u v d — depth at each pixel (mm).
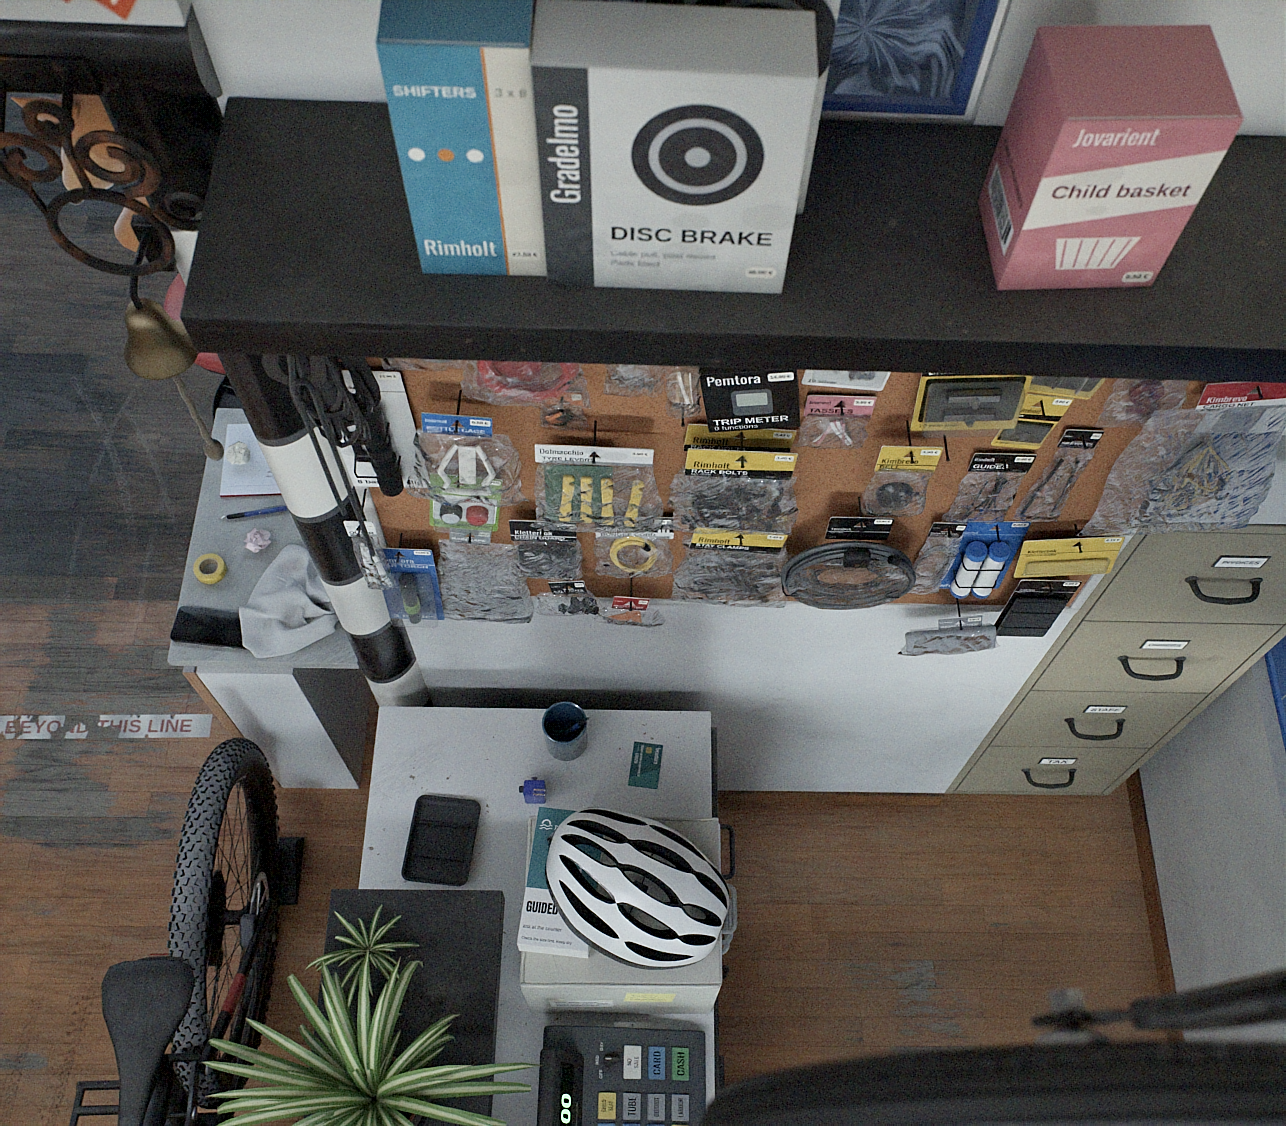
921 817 3109
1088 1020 565
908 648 2129
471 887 2198
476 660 2351
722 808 3093
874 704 2554
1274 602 2193
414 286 1097
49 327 3620
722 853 3044
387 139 1171
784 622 2210
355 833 3019
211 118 1194
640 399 1597
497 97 934
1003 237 1105
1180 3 1101
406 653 2285
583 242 1057
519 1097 2052
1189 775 2840
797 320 1102
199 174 1230
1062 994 575
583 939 1857
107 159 1440
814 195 1167
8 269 3704
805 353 1118
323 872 2974
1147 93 975
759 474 1655
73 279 3700
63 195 1159
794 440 1681
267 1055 1677
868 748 2785
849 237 1147
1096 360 1129
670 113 935
